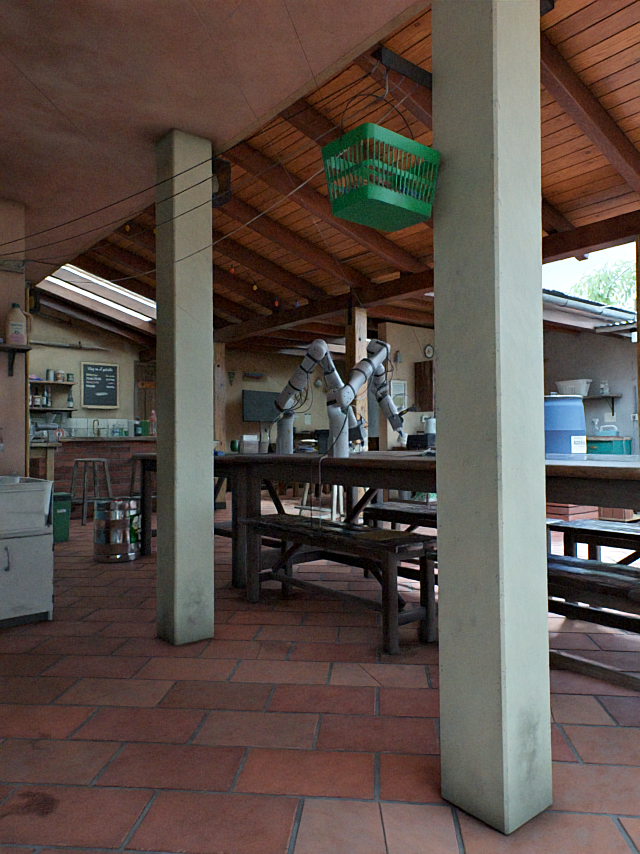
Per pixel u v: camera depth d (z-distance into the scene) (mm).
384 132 1378
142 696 2130
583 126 3243
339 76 3442
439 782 1588
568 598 1930
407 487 2570
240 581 3658
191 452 2695
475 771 1436
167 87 2380
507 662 1386
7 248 3475
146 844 1359
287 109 3595
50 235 4079
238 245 5658
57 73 2291
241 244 5673
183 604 2656
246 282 6474
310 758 1708
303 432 11283
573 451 5896
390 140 1392
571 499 2013
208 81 2342
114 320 8825
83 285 7344
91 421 9046
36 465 6788
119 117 2598
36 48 2147
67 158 2972
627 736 1828
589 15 2794
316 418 11738
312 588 3089
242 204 4925
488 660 1409
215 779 1609
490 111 1416
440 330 1523
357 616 3048
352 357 5740
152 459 4484
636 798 1520
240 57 2197
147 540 4706
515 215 1446
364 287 5752
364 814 1456
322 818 1442
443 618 1510
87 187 3310
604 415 8350
